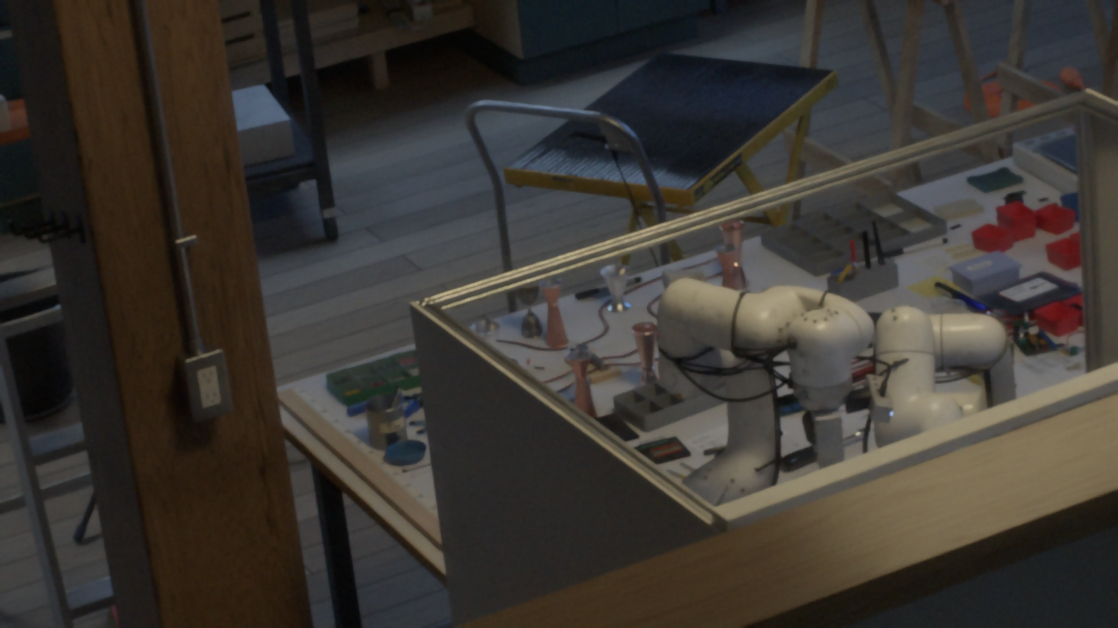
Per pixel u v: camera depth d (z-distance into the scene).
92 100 5.291
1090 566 2.475
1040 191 6.385
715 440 5.575
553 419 3.988
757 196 4.510
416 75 9.508
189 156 5.405
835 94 9.028
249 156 8.391
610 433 3.905
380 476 5.559
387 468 5.583
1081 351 5.735
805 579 2.384
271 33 8.641
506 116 9.137
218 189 5.450
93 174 5.335
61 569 7.005
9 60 8.510
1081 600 2.482
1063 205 6.266
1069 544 2.457
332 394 5.896
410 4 9.406
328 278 8.254
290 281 8.262
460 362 4.206
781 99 7.282
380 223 8.540
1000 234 6.176
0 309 6.163
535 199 8.576
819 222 6.342
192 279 5.482
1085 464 2.496
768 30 9.541
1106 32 8.527
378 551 6.932
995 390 4.517
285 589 5.767
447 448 4.334
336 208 8.664
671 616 2.356
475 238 8.385
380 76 9.419
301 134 8.564
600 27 9.306
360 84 9.490
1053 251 6.054
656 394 5.739
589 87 9.273
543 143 7.193
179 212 5.409
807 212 8.314
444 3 9.473
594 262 4.402
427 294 8.102
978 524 2.430
